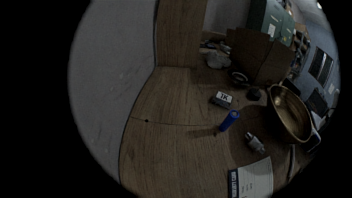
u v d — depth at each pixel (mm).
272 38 1054
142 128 127
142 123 136
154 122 150
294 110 174
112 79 98
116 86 111
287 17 773
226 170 86
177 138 133
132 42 151
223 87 294
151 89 225
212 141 139
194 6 226
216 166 94
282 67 294
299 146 74
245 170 79
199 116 187
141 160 70
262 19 896
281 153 89
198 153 115
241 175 70
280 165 58
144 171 53
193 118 180
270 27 940
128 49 141
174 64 348
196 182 62
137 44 177
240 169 83
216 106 220
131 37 141
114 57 98
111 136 62
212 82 308
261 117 199
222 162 101
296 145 85
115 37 87
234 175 73
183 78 299
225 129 151
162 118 162
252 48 330
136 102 174
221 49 736
